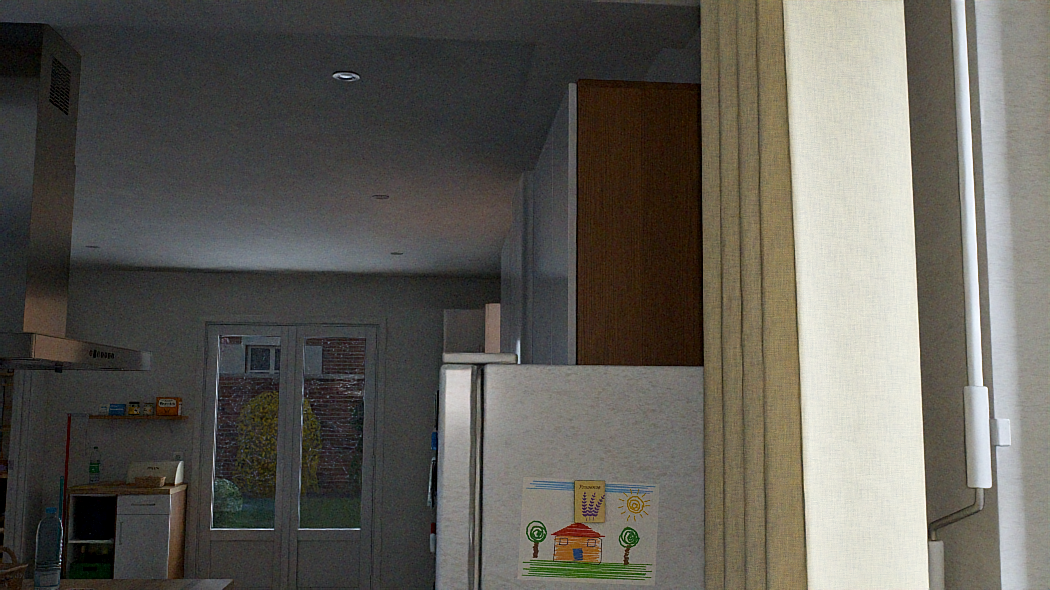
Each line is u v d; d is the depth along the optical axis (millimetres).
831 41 1032
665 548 1368
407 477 7492
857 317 992
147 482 6873
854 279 998
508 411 1370
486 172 4182
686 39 2391
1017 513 1038
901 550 971
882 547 964
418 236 5807
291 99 3191
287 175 4267
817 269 988
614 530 1364
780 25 1092
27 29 2521
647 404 1389
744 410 1130
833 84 1025
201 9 2229
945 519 1083
